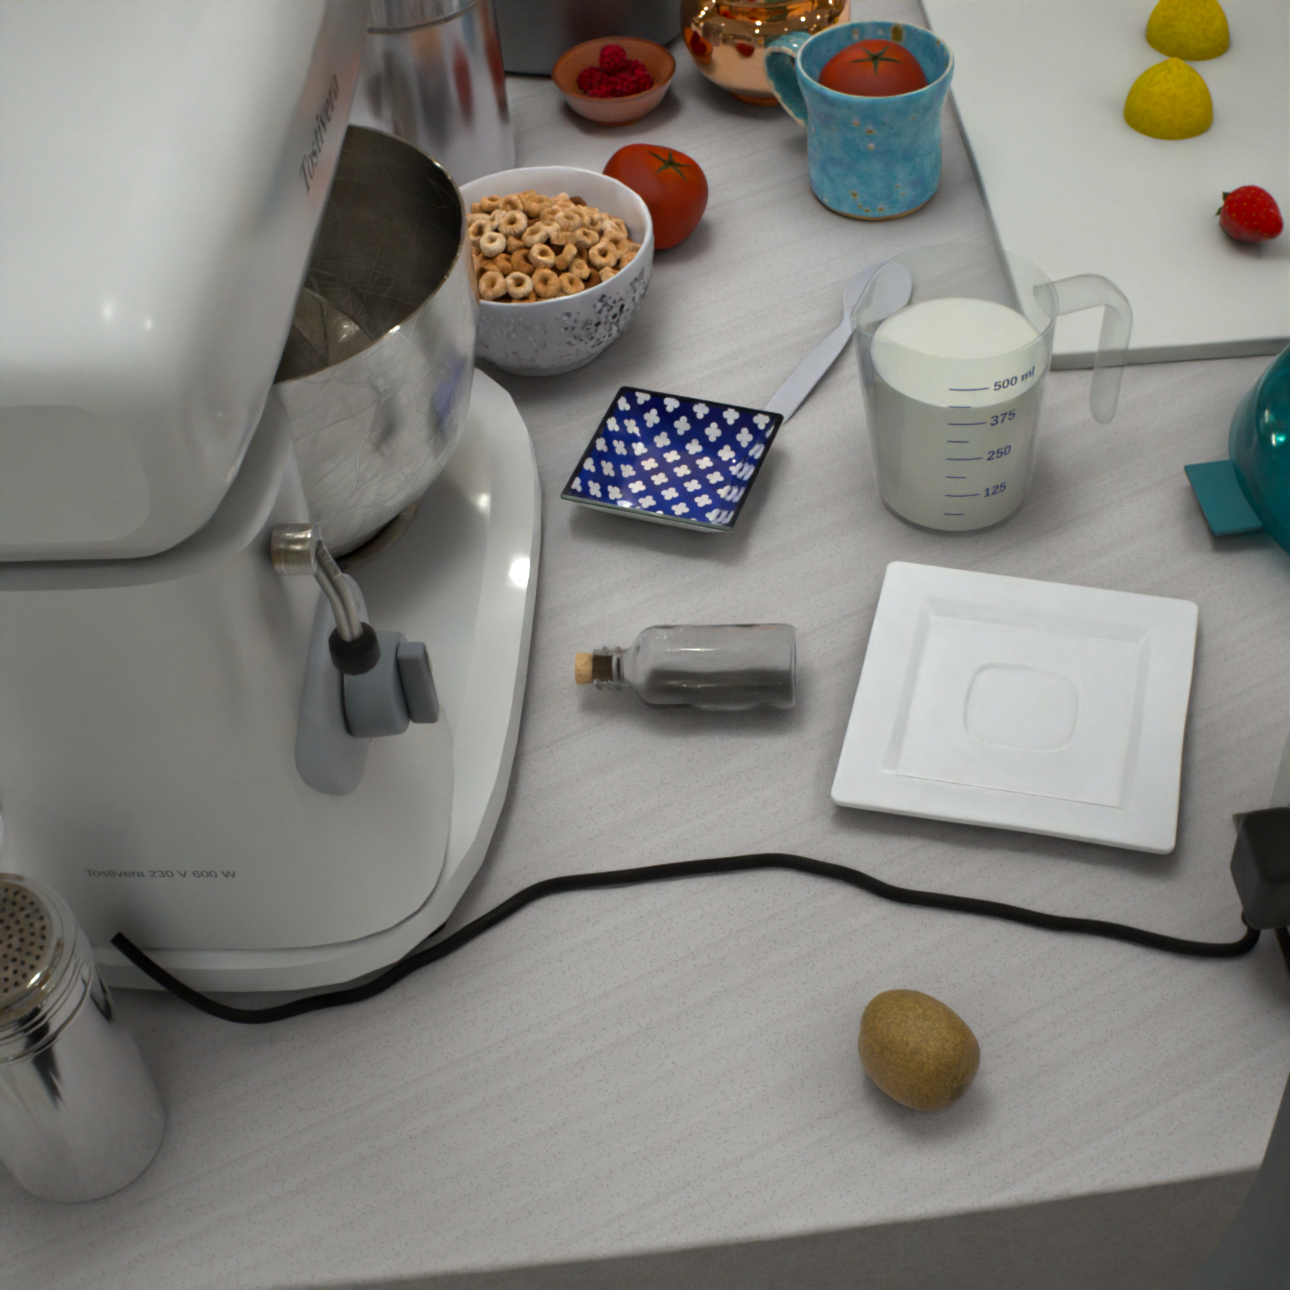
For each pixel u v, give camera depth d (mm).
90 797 743
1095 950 829
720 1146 780
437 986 839
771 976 832
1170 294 1097
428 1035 823
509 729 896
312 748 739
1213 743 898
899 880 860
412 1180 778
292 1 711
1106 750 889
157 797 740
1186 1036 797
